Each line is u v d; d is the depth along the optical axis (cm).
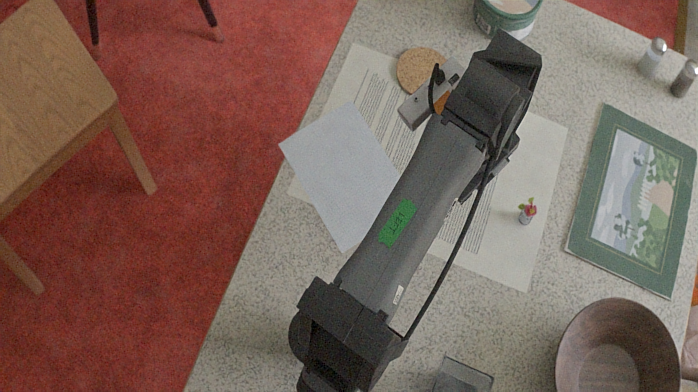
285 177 113.6
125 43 214.2
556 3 129.6
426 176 62.2
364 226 110.4
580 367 100.6
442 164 62.2
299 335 66.8
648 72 121.8
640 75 123.5
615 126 118.3
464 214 111.6
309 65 211.1
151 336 177.2
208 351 102.1
